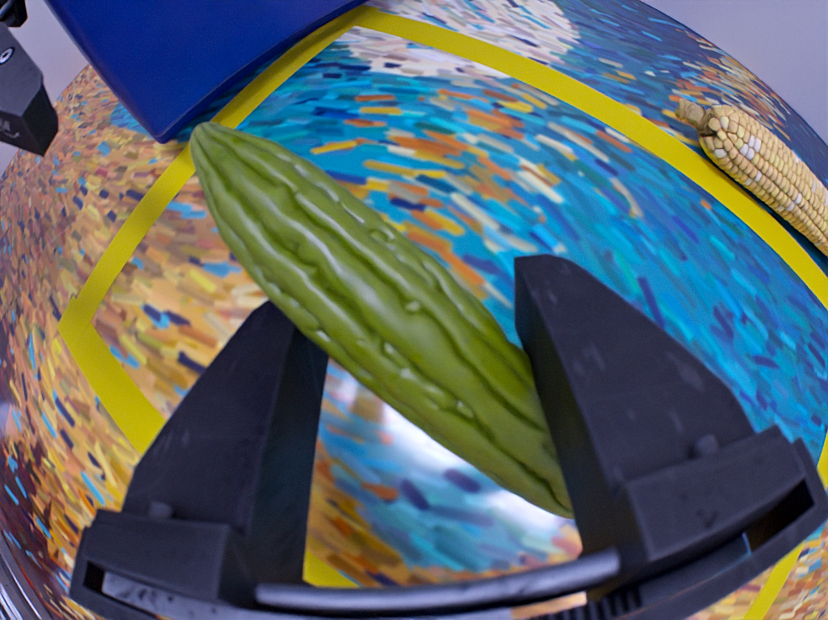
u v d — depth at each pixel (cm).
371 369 9.2
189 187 21.5
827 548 10.5
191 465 6.7
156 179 22.1
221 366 9.0
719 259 17.7
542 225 18.9
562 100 21.5
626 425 6.0
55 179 24.4
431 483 15.8
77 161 24.5
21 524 15.1
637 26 24.4
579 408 6.6
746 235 18.0
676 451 5.3
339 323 8.8
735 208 18.6
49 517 15.5
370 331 9.0
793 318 16.2
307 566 14.9
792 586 10.5
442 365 9.1
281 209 8.5
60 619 12.6
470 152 20.5
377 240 9.2
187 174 21.8
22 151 28.1
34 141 6.4
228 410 7.8
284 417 8.2
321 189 9.0
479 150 20.5
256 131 22.3
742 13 18.1
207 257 19.8
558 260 10.2
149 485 6.3
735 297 17.0
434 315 9.1
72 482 16.3
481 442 9.9
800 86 18.6
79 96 28.7
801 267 17.0
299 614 5.5
